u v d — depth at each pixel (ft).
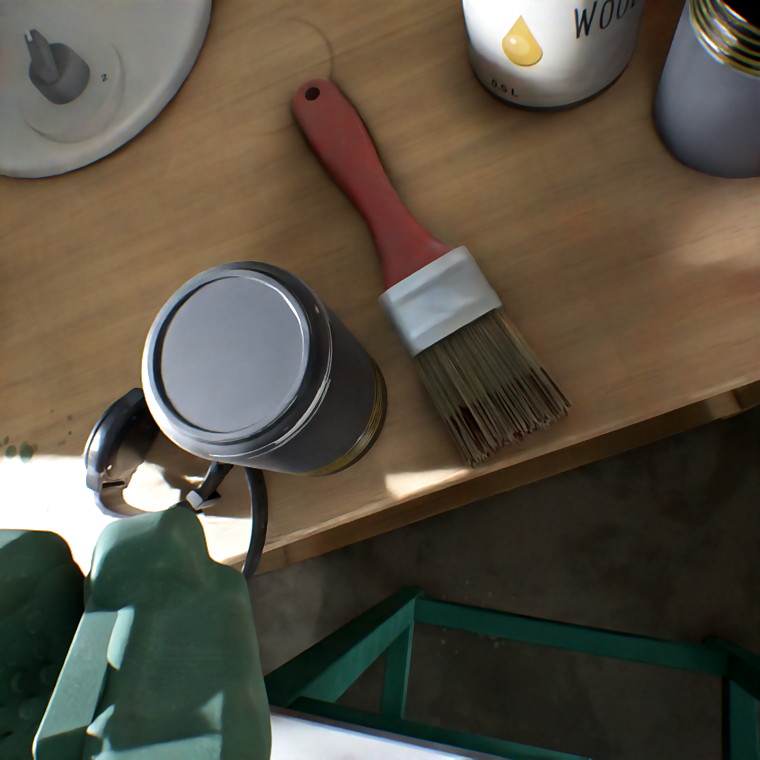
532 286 0.962
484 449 0.881
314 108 1.067
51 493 1.076
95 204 1.195
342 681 1.884
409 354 0.932
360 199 1.009
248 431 0.658
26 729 0.270
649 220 0.943
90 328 1.134
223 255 1.104
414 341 0.921
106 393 1.095
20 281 1.196
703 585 3.341
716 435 3.491
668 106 0.878
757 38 0.670
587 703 3.342
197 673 0.221
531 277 0.965
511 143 1.024
